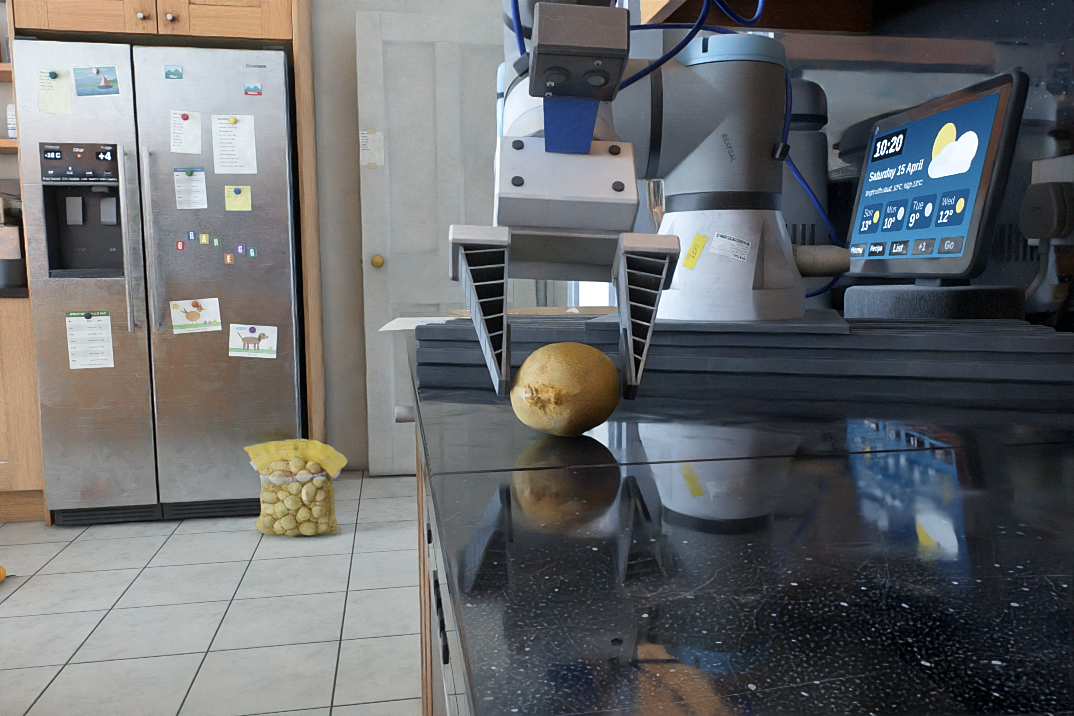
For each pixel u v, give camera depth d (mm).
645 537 238
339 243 3860
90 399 3059
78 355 3035
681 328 577
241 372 3141
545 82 383
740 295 592
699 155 608
